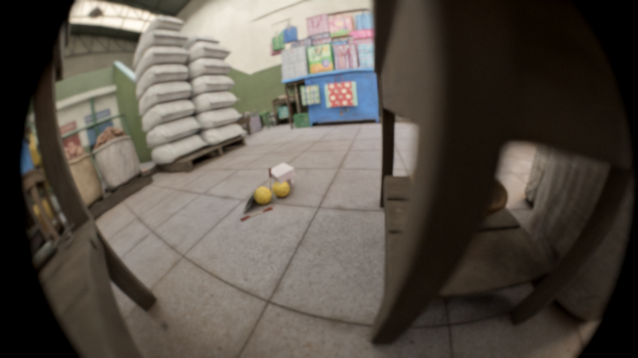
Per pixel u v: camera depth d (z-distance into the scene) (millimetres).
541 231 188
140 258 360
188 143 1517
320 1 2830
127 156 969
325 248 456
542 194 217
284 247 469
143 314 180
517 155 921
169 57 1011
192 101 1576
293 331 242
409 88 104
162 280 305
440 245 74
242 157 1565
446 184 60
